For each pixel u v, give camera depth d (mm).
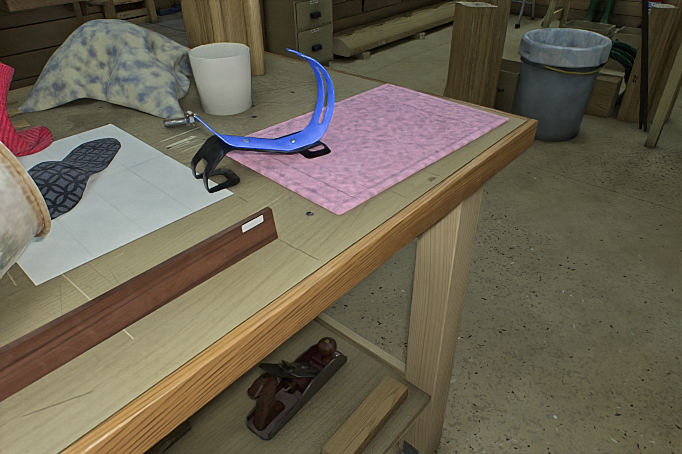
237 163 616
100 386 342
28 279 438
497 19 2446
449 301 844
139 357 363
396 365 1067
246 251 458
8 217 360
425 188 558
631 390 1276
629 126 2647
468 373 1329
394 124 699
